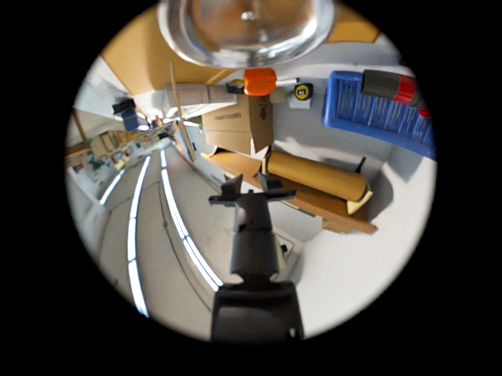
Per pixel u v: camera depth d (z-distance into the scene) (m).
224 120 0.497
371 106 0.094
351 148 0.348
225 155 1.015
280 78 0.224
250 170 0.725
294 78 0.204
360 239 0.218
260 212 0.108
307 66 0.129
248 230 0.090
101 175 1.704
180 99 0.177
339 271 0.201
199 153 2.051
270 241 0.077
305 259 0.653
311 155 0.533
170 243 1.007
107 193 1.579
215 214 1.636
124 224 0.973
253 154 0.884
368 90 0.056
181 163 3.789
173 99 0.163
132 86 0.074
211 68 0.136
